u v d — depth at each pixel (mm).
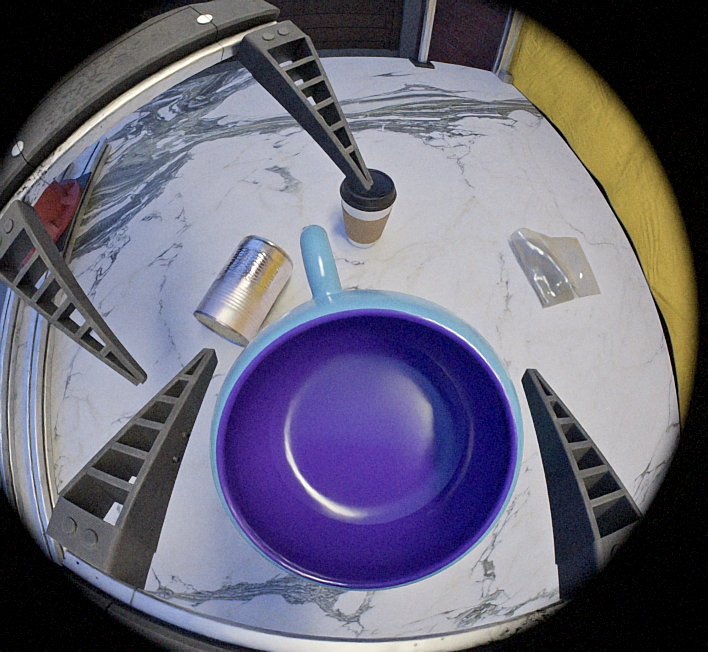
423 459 136
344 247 456
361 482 138
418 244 459
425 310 91
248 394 128
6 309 388
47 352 382
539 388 87
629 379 377
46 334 390
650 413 351
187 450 357
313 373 147
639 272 456
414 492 134
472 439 129
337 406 144
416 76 668
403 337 140
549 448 74
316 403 146
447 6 998
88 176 484
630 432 344
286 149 537
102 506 60
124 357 87
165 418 85
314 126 102
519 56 606
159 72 75
